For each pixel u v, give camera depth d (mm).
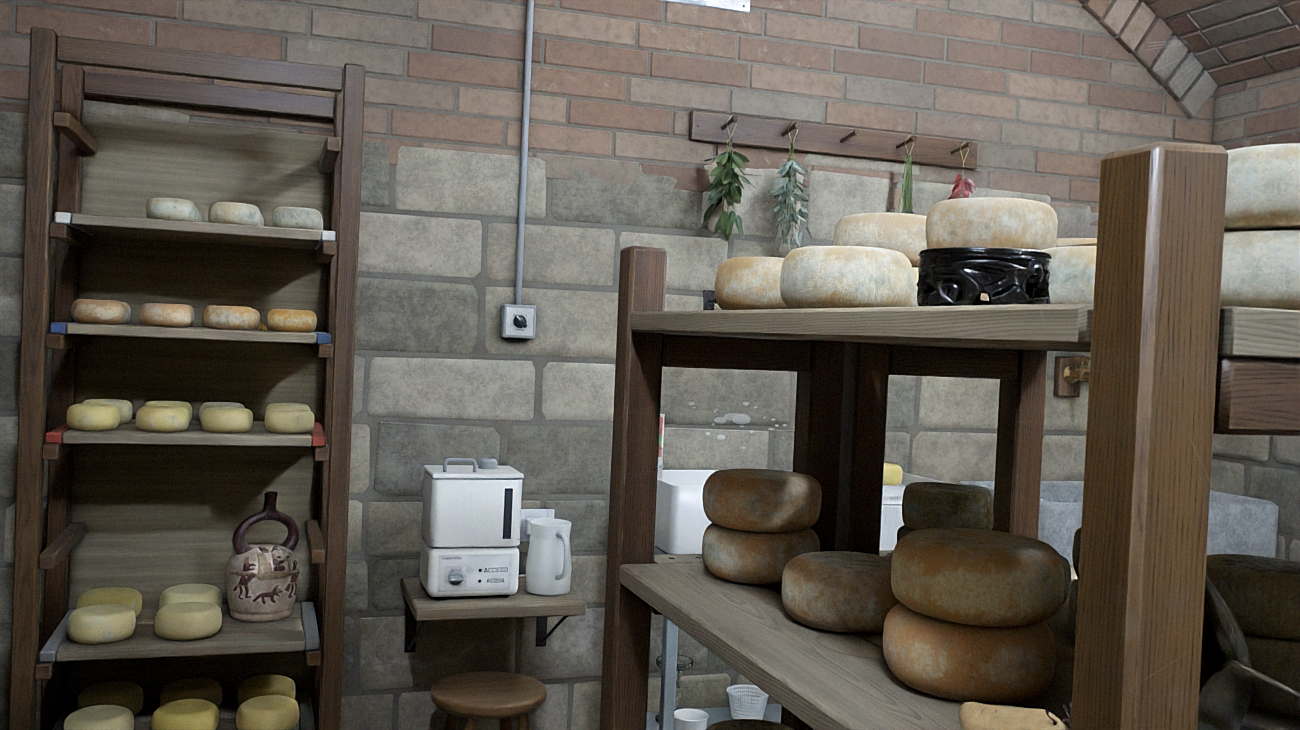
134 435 2329
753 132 3128
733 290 1256
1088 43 3488
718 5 3099
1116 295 650
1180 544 636
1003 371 1724
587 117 2998
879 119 3271
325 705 2455
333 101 2758
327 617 2450
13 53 2574
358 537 2851
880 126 3272
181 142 2686
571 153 2992
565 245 2992
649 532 1553
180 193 2689
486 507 2677
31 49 2235
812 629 1235
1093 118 3504
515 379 2962
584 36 2988
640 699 1558
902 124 3295
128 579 2682
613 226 3035
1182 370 633
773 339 1606
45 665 2281
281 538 2788
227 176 2720
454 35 2882
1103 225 664
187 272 2700
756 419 3181
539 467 2992
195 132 2694
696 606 1315
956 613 990
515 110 2939
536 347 2978
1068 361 3474
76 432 2309
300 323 2456
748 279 1245
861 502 1655
